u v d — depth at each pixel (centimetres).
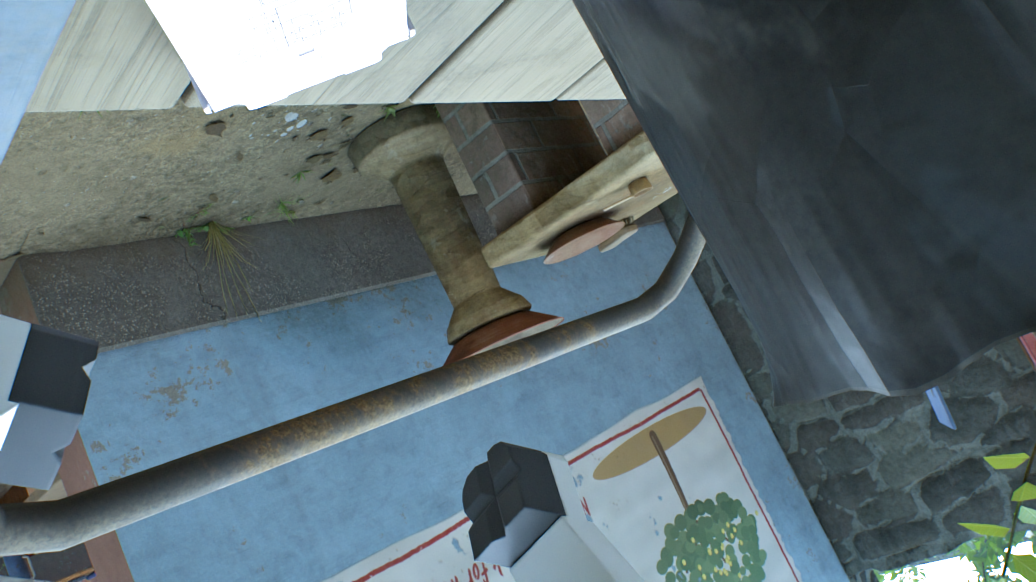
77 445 207.5
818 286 17.7
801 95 16.8
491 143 200.6
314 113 213.5
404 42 37.2
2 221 194.2
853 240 16.8
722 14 17.6
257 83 30.3
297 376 251.9
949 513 362.0
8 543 39.3
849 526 392.8
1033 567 32.2
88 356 12.1
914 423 365.8
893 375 16.9
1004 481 345.9
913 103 15.7
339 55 31.0
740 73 17.7
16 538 39.6
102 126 175.4
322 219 282.6
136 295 228.5
